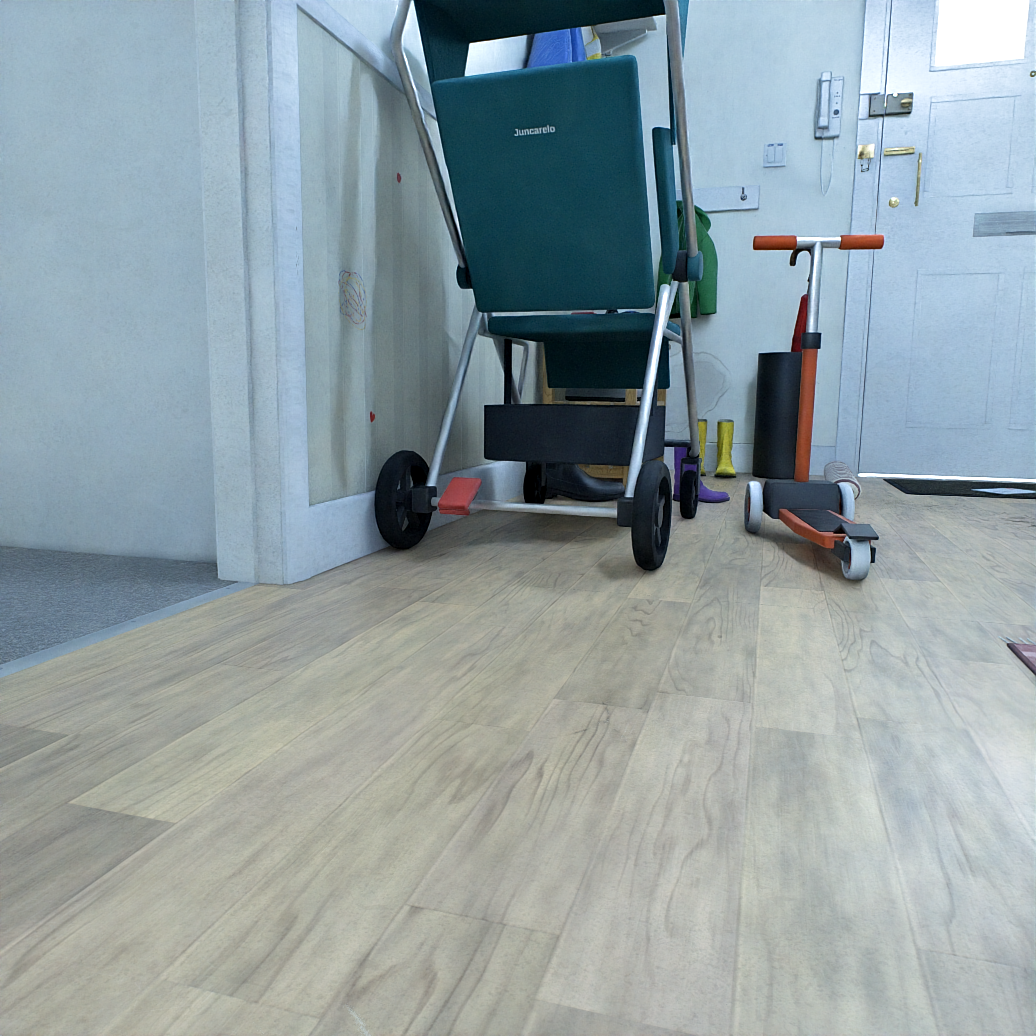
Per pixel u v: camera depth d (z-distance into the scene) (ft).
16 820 2.024
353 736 2.539
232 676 3.058
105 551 5.263
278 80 4.161
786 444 10.464
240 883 1.776
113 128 4.831
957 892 1.774
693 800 2.163
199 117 4.281
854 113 10.438
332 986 1.472
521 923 1.653
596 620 3.872
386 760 2.377
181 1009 1.414
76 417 5.187
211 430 4.917
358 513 5.196
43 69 4.914
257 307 4.314
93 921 1.644
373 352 5.372
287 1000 1.437
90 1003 1.425
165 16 4.639
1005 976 1.518
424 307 6.109
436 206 6.222
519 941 1.599
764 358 10.501
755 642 3.556
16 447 5.355
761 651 3.431
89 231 4.974
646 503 4.661
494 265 5.681
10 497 5.426
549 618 3.897
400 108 5.559
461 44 5.734
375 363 5.407
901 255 10.502
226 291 4.354
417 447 6.122
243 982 1.480
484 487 7.478
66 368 5.158
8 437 5.363
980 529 6.694
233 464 4.484
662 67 11.012
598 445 5.672
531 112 4.989
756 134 10.794
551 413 5.760
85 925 1.632
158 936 1.601
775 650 3.447
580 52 8.024
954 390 10.535
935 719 2.727
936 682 3.082
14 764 2.324
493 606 4.104
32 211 5.073
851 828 2.032
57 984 1.469
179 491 5.040
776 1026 1.391
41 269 5.112
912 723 2.692
